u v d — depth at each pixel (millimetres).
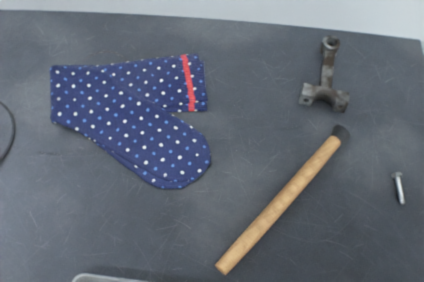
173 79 532
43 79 539
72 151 496
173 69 539
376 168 488
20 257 442
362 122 513
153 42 564
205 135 505
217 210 466
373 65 550
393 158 493
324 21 696
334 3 660
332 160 492
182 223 460
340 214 464
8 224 458
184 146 493
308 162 473
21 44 564
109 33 570
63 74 519
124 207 467
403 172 486
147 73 536
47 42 565
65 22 580
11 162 490
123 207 467
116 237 453
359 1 649
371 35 572
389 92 532
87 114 507
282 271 438
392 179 482
